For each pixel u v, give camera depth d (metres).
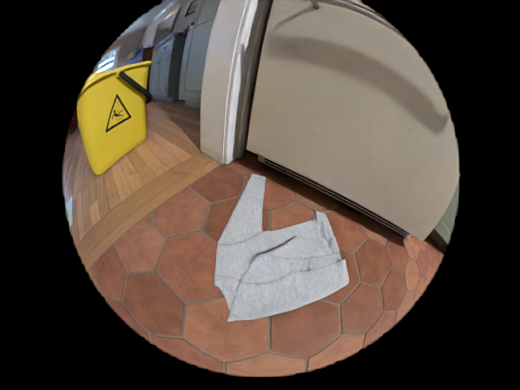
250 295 0.217
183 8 0.735
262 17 0.259
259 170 0.541
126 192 0.333
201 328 0.135
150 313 0.113
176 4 0.642
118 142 0.412
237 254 0.289
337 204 0.462
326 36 0.193
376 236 0.357
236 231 0.335
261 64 0.313
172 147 0.578
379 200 0.306
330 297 0.216
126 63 1.727
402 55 0.098
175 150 0.563
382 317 0.115
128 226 0.254
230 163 0.547
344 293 0.219
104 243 0.174
